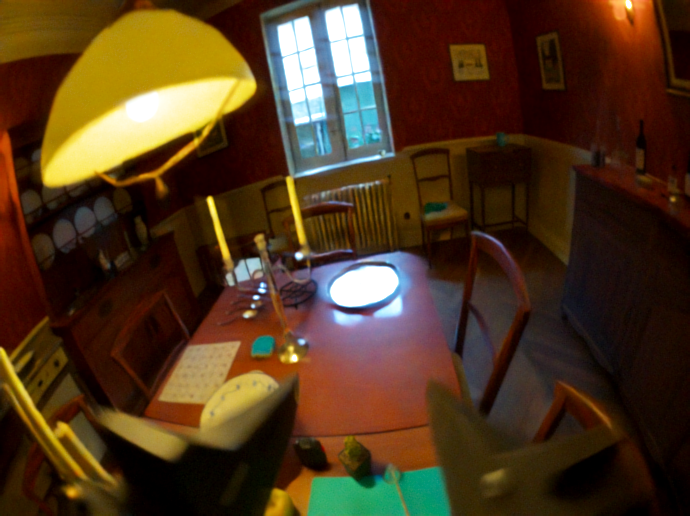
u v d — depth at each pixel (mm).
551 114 1924
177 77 228
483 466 60
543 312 1723
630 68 798
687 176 495
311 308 1085
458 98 2521
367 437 577
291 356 847
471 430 71
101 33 1412
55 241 1250
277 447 90
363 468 476
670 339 531
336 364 803
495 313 1890
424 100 2569
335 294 1129
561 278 1958
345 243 3151
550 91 1807
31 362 771
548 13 1429
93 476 113
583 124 1500
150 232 2513
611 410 891
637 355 768
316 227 2980
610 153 1257
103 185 1670
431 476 458
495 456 56
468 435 70
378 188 2775
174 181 3009
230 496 58
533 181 2550
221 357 922
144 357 1770
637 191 756
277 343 940
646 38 546
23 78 683
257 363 868
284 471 532
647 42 552
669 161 682
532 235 2704
